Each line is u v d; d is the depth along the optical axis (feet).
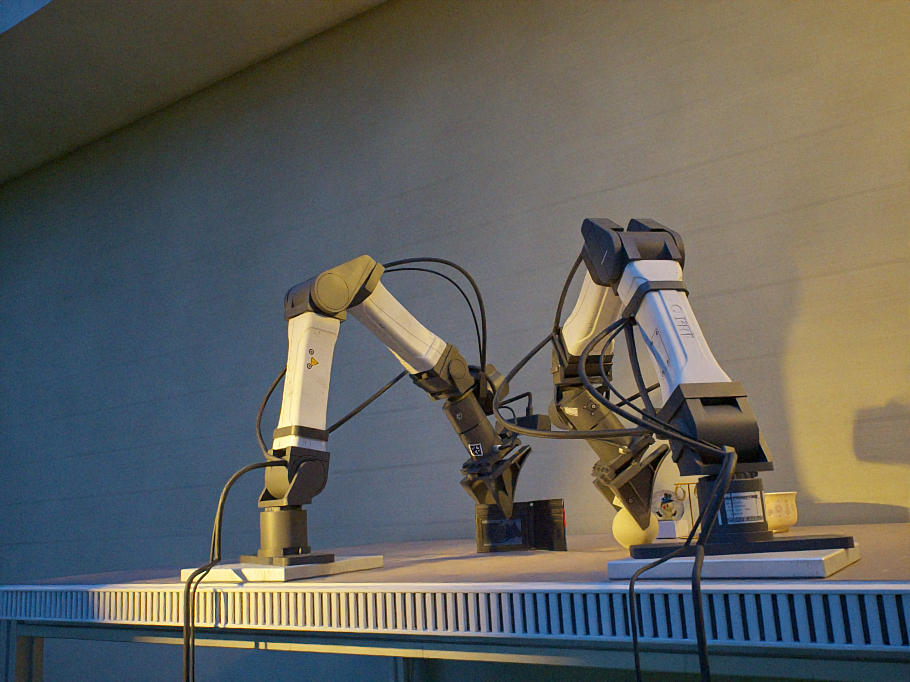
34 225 11.208
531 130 7.010
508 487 4.457
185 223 9.416
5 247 11.553
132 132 10.237
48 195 11.116
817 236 5.622
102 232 10.300
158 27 8.349
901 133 5.420
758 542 2.506
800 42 5.863
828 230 5.588
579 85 6.811
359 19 8.323
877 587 2.018
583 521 6.273
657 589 2.286
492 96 7.283
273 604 3.078
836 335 5.471
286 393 3.850
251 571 3.340
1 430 10.964
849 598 2.027
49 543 10.023
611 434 2.967
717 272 5.967
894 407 5.226
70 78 9.188
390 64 8.006
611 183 6.529
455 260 7.262
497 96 7.253
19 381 10.885
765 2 6.043
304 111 8.583
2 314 11.352
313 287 3.868
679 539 4.637
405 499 7.209
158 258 9.603
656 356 2.995
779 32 5.956
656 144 6.363
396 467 7.309
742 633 2.154
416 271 7.485
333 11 8.260
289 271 8.384
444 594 2.678
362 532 7.419
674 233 3.288
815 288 5.583
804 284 5.626
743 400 2.738
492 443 4.455
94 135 10.543
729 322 5.870
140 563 9.042
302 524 3.653
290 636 3.174
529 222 6.897
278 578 3.254
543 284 6.743
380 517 7.331
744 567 2.302
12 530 10.500
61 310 10.567
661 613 2.274
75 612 3.719
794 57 5.872
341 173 8.169
